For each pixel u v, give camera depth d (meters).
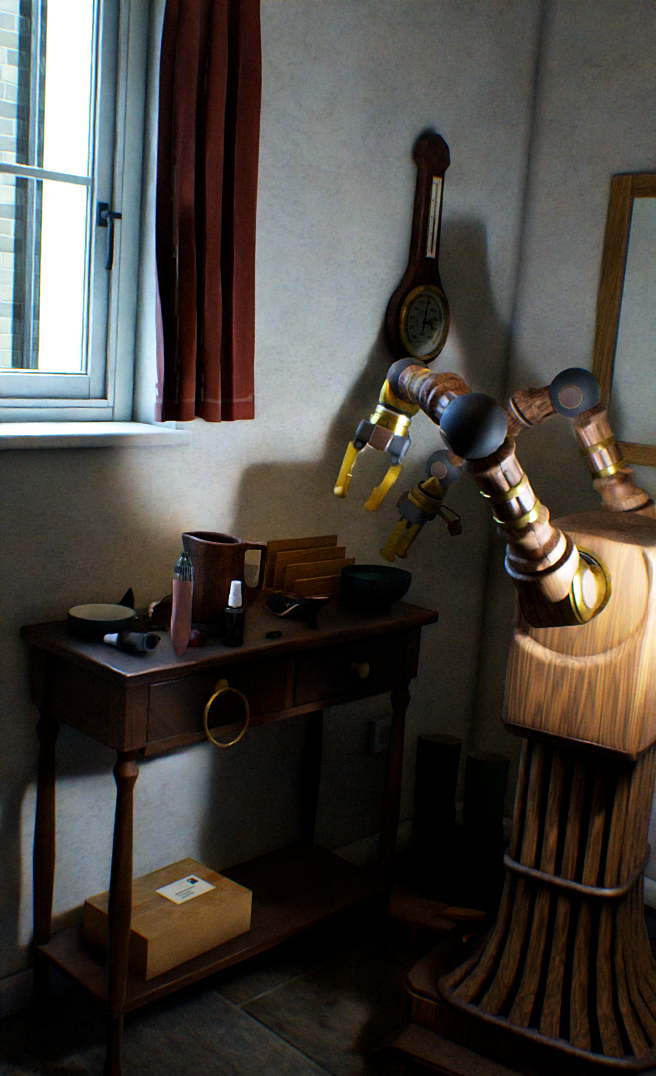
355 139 2.485
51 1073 2.072
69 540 2.150
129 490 2.228
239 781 2.592
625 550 1.771
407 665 2.397
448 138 2.697
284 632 2.152
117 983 1.992
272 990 2.385
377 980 2.444
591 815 1.885
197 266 2.171
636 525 1.950
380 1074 2.067
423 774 2.846
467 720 3.192
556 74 2.852
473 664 3.163
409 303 2.637
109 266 2.248
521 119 2.878
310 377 2.519
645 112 2.690
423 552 2.915
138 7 2.212
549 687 1.849
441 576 2.987
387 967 2.497
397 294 2.641
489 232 2.869
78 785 2.270
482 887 2.803
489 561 3.120
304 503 2.577
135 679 1.852
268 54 2.275
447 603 3.027
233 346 2.240
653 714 1.842
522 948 1.982
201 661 1.948
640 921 2.049
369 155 2.524
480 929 2.269
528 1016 1.955
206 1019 2.265
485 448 1.558
